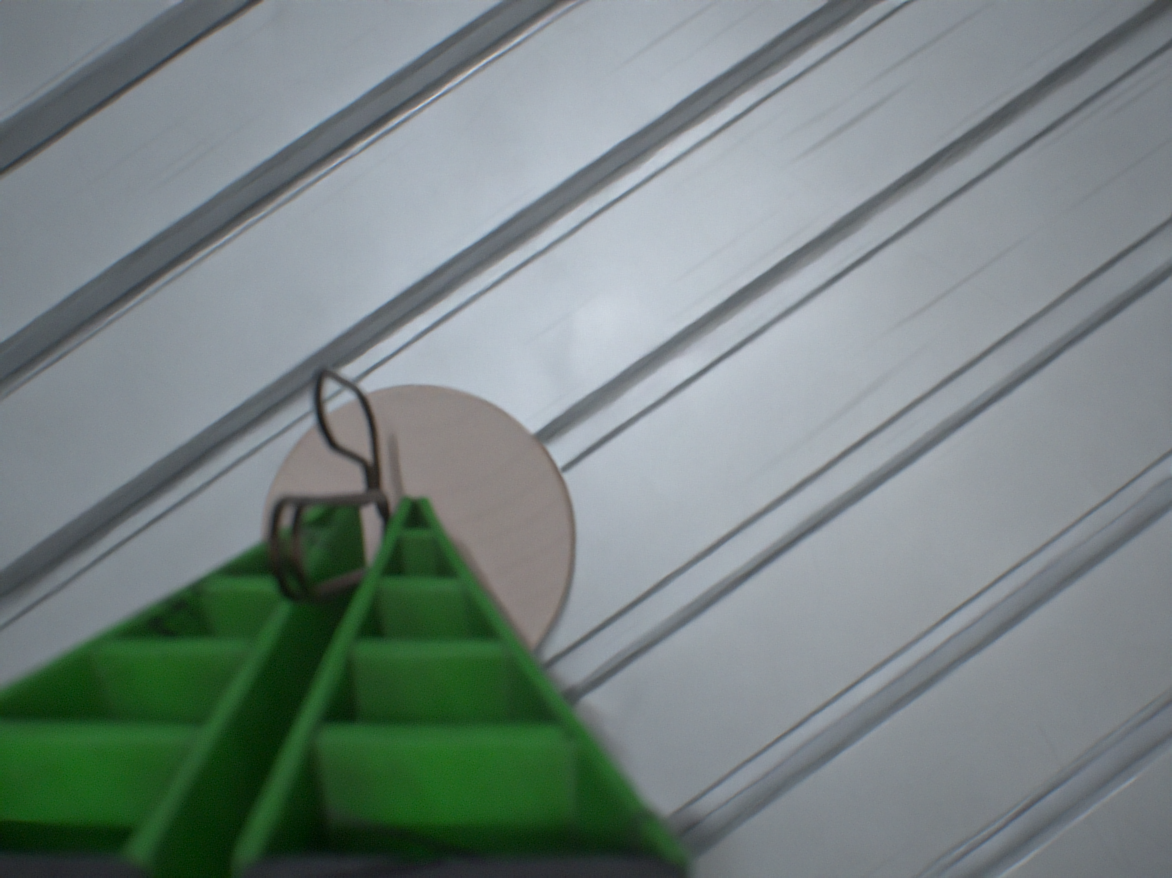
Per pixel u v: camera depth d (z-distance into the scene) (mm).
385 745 72
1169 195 179
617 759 173
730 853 172
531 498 153
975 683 174
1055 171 179
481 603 93
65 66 179
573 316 177
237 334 177
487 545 152
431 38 180
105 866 59
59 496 175
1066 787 182
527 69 180
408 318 189
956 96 180
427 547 110
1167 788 174
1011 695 174
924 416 189
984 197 179
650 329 177
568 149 179
